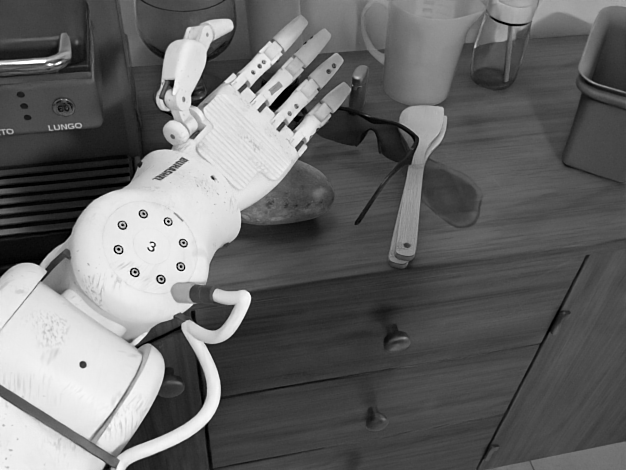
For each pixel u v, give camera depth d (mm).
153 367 362
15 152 759
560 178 897
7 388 328
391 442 1115
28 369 330
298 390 929
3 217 755
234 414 937
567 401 1154
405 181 874
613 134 848
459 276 821
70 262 370
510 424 1170
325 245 790
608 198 876
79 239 358
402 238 782
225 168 465
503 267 828
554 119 984
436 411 1070
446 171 892
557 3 1125
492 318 908
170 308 371
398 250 769
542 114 991
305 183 757
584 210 858
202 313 762
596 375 1106
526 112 992
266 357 854
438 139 931
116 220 368
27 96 592
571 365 1060
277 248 782
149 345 383
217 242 419
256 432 988
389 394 995
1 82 579
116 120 759
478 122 968
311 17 1043
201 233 398
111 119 756
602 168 889
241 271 756
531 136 954
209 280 744
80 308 369
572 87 1043
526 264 835
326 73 545
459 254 794
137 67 1007
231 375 865
